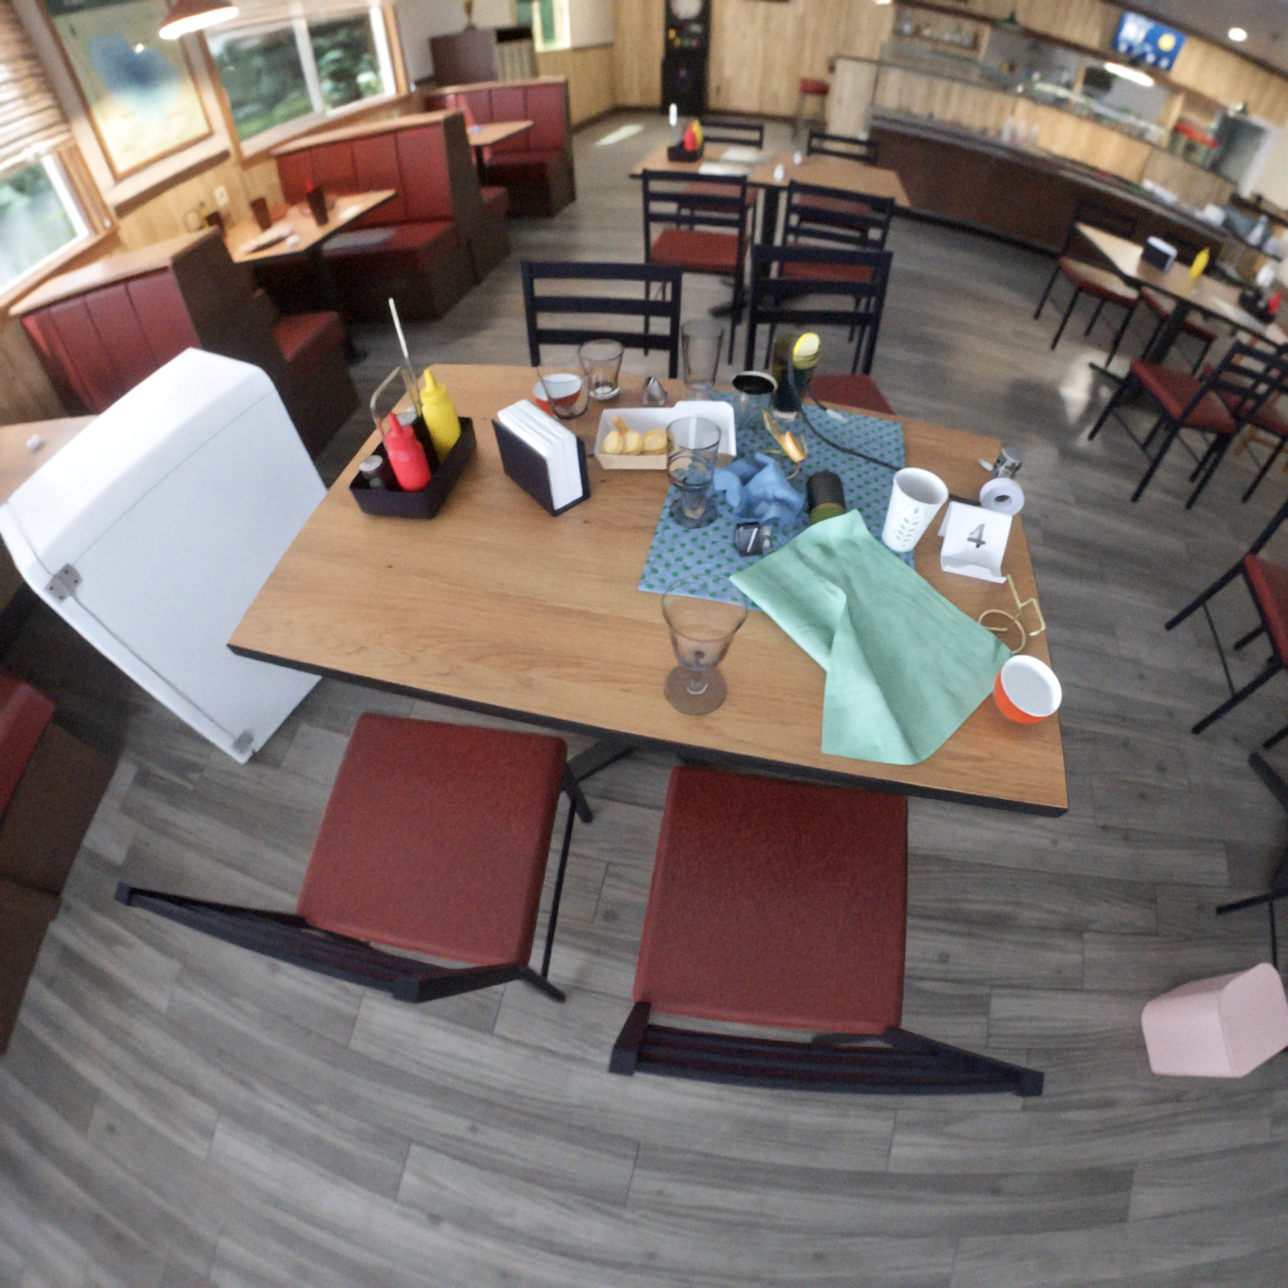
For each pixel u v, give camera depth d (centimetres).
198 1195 85.1
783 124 644.2
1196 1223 76.4
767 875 87.9
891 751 67.5
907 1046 66.2
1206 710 153.7
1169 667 162.7
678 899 86.1
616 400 105.3
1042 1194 88.7
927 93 333.2
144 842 131.7
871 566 83.1
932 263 334.3
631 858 135.3
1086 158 330.2
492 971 67.7
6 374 139.3
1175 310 207.4
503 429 83.7
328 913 83.3
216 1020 109.2
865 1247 87.2
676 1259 87.8
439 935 82.5
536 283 297.3
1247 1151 83.2
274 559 126.8
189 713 120.3
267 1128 97.1
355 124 272.2
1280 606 118.4
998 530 82.0
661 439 92.8
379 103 279.2
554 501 87.5
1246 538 200.3
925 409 231.4
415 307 270.2
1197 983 103.2
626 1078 109.3
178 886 126.2
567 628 77.8
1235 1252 69.5
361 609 79.8
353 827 91.0
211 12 107.3
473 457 96.9
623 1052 43.4
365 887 85.8
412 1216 90.3
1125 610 175.1
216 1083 101.0
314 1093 103.1
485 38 289.4
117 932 117.4
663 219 194.5
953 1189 92.5
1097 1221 82.6
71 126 116.3
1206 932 117.0
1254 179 462.6
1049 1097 101.1
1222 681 159.6
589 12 491.9
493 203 282.9
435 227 249.6
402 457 79.5
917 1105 103.7
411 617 78.9
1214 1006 85.6
